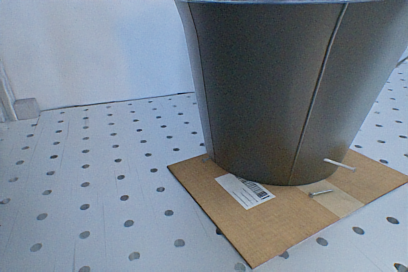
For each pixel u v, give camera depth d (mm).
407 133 535
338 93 303
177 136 539
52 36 603
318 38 263
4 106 590
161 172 436
